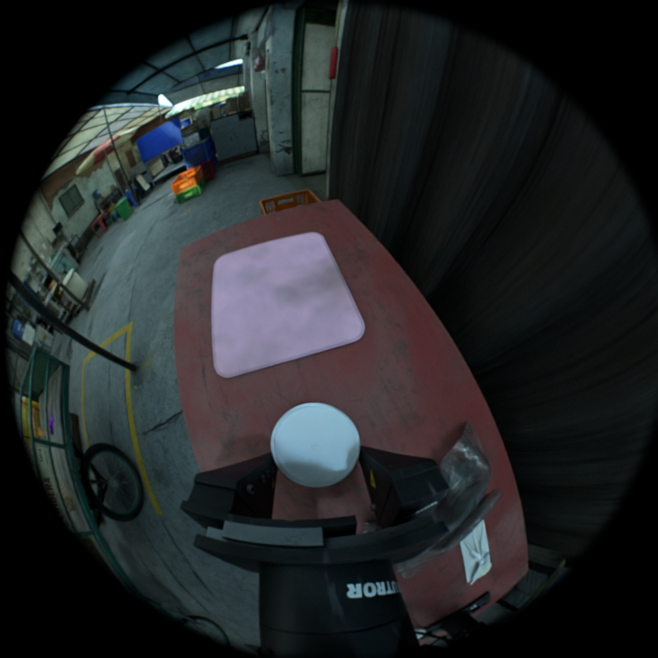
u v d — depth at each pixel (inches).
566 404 6.80
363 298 11.99
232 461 7.39
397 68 5.82
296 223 15.11
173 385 34.16
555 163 3.24
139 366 34.39
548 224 6.01
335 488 7.33
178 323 10.32
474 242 13.61
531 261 8.05
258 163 96.12
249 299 11.27
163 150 73.73
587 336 5.91
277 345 10.14
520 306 9.70
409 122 9.65
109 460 19.42
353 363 10.16
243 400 8.84
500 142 5.17
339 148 22.33
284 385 9.39
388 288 12.51
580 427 5.10
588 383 5.20
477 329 14.64
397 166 14.47
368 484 4.57
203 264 12.64
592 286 4.64
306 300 11.48
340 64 8.07
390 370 10.12
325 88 38.47
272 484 4.48
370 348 10.59
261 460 4.45
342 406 9.16
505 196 8.58
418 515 2.61
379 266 13.34
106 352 23.15
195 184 67.62
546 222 6.18
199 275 12.14
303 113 48.41
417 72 4.42
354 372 9.95
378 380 9.84
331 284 12.12
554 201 4.93
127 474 20.17
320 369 9.90
